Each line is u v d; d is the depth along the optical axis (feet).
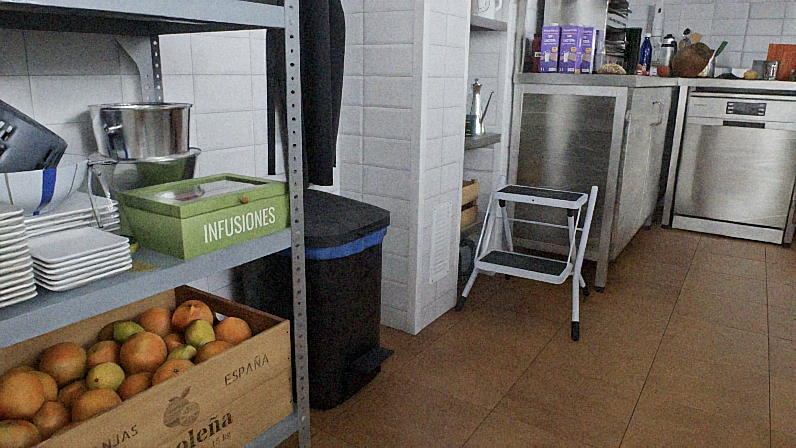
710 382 5.479
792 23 10.765
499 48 7.569
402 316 6.482
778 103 9.564
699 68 10.238
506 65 7.564
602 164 7.394
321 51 5.489
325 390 4.872
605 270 7.661
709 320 6.912
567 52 7.429
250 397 3.598
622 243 8.084
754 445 4.510
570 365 5.799
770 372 5.668
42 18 3.503
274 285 4.809
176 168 3.664
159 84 4.221
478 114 7.510
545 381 5.489
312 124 5.690
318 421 4.800
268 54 5.269
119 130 3.474
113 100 4.097
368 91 6.082
